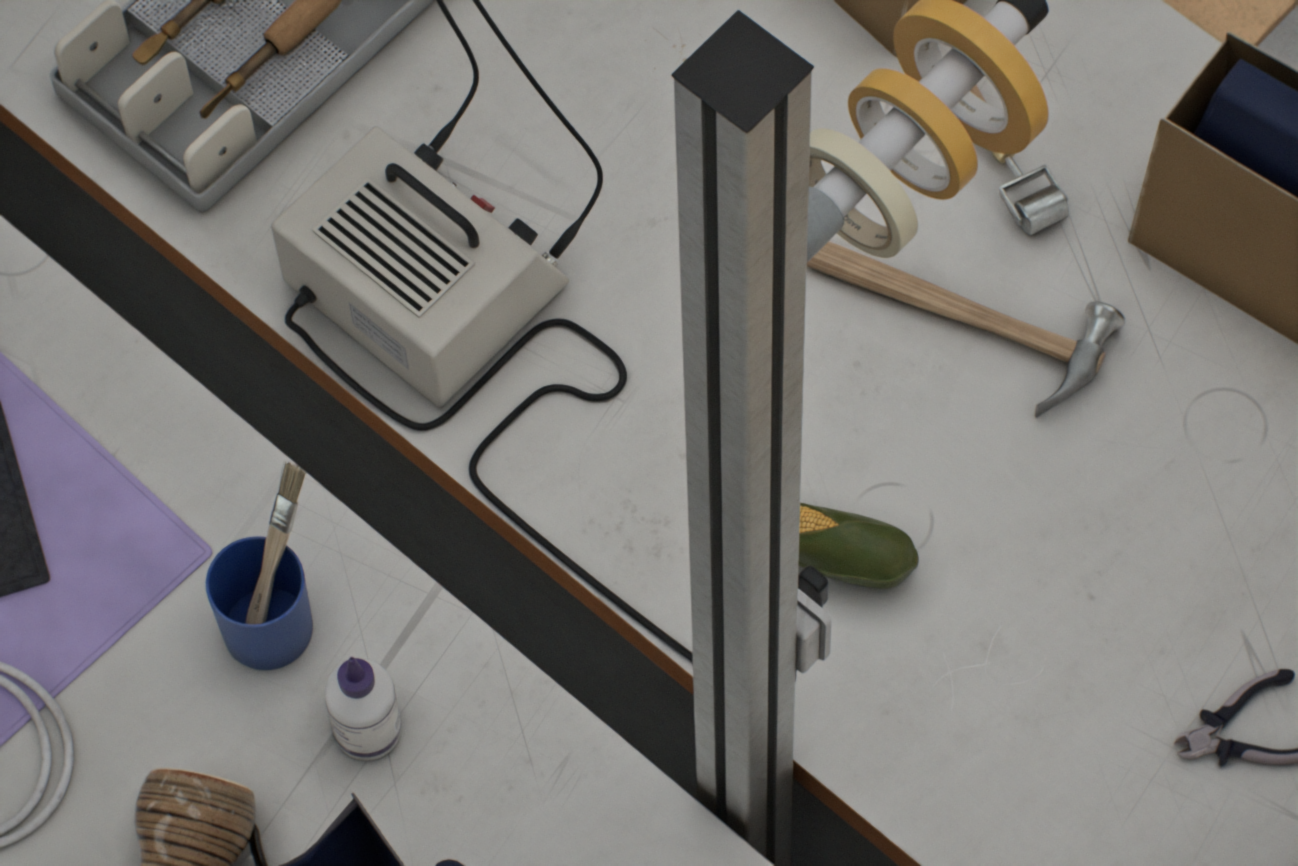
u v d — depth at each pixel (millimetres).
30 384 3433
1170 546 3338
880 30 3559
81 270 3889
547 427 3404
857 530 3283
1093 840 3220
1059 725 3266
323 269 3361
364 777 3260
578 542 3353
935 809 3235
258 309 3464
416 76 3569
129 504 3378
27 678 3298
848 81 3555
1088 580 3325
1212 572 3326
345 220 3375
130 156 3538
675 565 3341
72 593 3341
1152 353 3422
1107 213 3487
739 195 2301
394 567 3347
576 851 3226
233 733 3281
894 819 3232
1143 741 3258
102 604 3335
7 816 3252
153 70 3479
